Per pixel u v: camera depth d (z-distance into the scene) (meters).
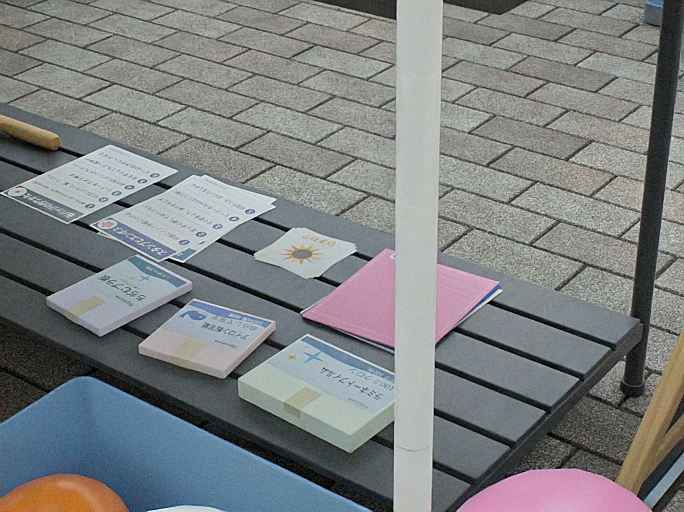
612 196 2.198
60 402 1.403
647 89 2.591
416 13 0.543
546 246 2.054
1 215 1.914
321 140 2.417
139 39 2.881
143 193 1.967
